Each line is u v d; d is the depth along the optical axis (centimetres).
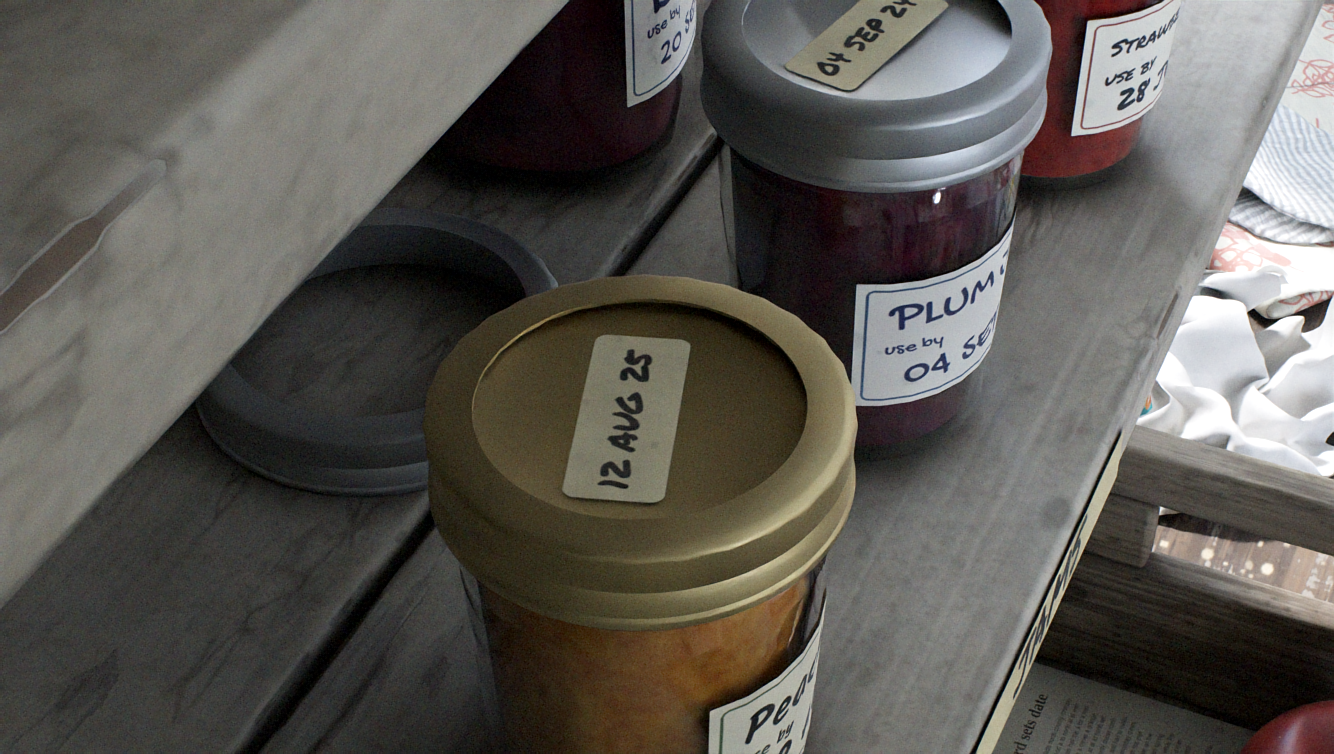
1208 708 88.0
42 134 13.0
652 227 59.6
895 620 48.2
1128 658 88.1
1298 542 80.8
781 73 46.5
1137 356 54.8
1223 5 67.1
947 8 48.4
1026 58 46.2
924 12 48.2
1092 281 57.0
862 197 46.6
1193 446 81.4
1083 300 56.4
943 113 44.7
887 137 44.7
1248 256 108.6
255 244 14.0
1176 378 98.0
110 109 13.2
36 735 46.0
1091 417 53.1
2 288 12.0
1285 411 101.8
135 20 13.9
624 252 58.4
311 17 14.1
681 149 61.6
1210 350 99.3
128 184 12.7
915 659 47.3
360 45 14.5
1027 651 48.4
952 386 51.5
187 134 13.1
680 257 57.9
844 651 47.5
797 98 45.2
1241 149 61.5
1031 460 52.0
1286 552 95.9
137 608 48.7
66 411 12.5
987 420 53.0
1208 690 87.3
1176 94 63.5
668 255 58.0
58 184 12.6
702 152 61.8
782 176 47.2
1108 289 56.8
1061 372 54.3
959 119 44.8
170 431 53.0
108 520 50.8
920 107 44.9
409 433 50.4
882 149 44.9
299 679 47.5
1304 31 67.2
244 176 13.6
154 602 48.8
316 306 56.6
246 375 54.6
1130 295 56.6
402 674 47.2
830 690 46.7
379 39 14.7
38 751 45.7
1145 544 84.1
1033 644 49.0
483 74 16.3
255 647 47.8
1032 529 50.3
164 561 49.8
